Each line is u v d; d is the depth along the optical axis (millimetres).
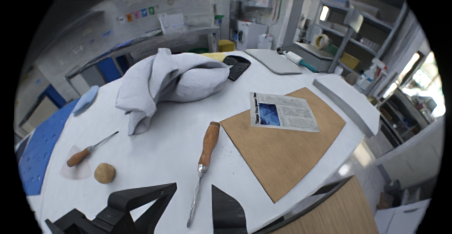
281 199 184
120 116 298
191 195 187
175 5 1119
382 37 501
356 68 902
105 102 344
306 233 187
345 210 203
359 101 345
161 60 255
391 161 702
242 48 2825
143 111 218
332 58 506
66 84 934
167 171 211
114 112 309
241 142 253
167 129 276
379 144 1159
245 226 51
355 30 310
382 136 1270
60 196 103
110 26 883
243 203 182
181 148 245
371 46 581
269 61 527
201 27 1175
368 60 806
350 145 254
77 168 170
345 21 285
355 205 204
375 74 779
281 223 236
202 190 194
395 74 297
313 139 260
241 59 503
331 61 507
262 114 307
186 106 326
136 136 257
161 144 248
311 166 217
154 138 257
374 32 564
